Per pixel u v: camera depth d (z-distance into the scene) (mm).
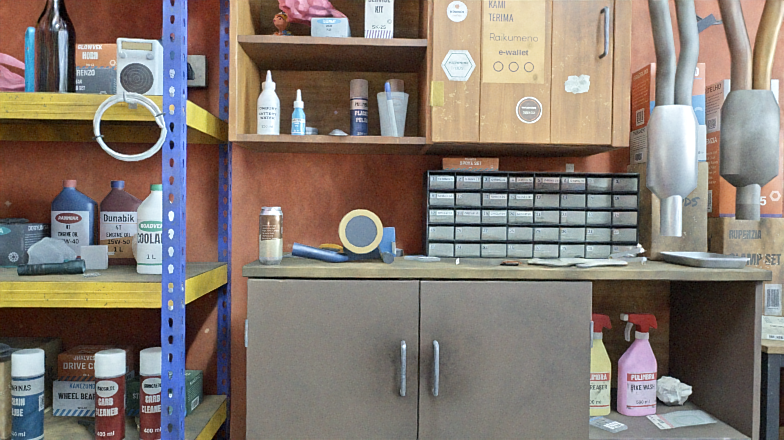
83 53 1485
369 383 1327
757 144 1380
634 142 1704
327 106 1720
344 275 1319
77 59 1485
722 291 1506
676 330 1731
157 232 1379
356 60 1587
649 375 1528
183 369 1288
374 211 1739
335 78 1720
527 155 1710
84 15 1697
